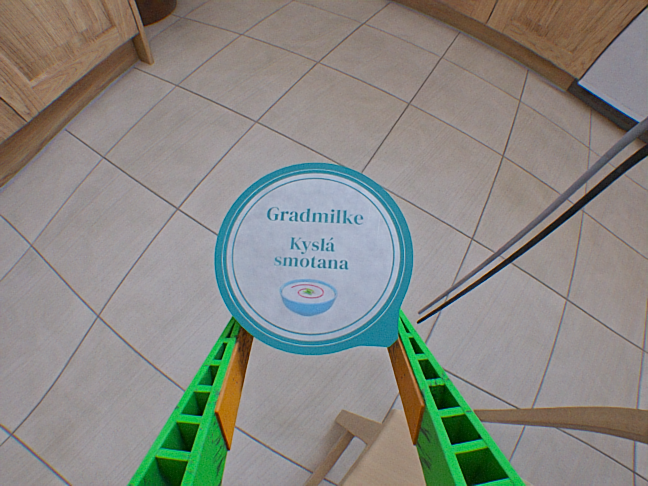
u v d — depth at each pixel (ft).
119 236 2.631
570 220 3.102
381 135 3.260
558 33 3.285
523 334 2.590
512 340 2.564
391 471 0.875
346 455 2.146
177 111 3.203
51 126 2.862
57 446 1.919
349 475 0.876
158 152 2.988
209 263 2.617
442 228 2.911
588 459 2.178
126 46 3.188
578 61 3.392
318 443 2.168
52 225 2.600
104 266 2.515
